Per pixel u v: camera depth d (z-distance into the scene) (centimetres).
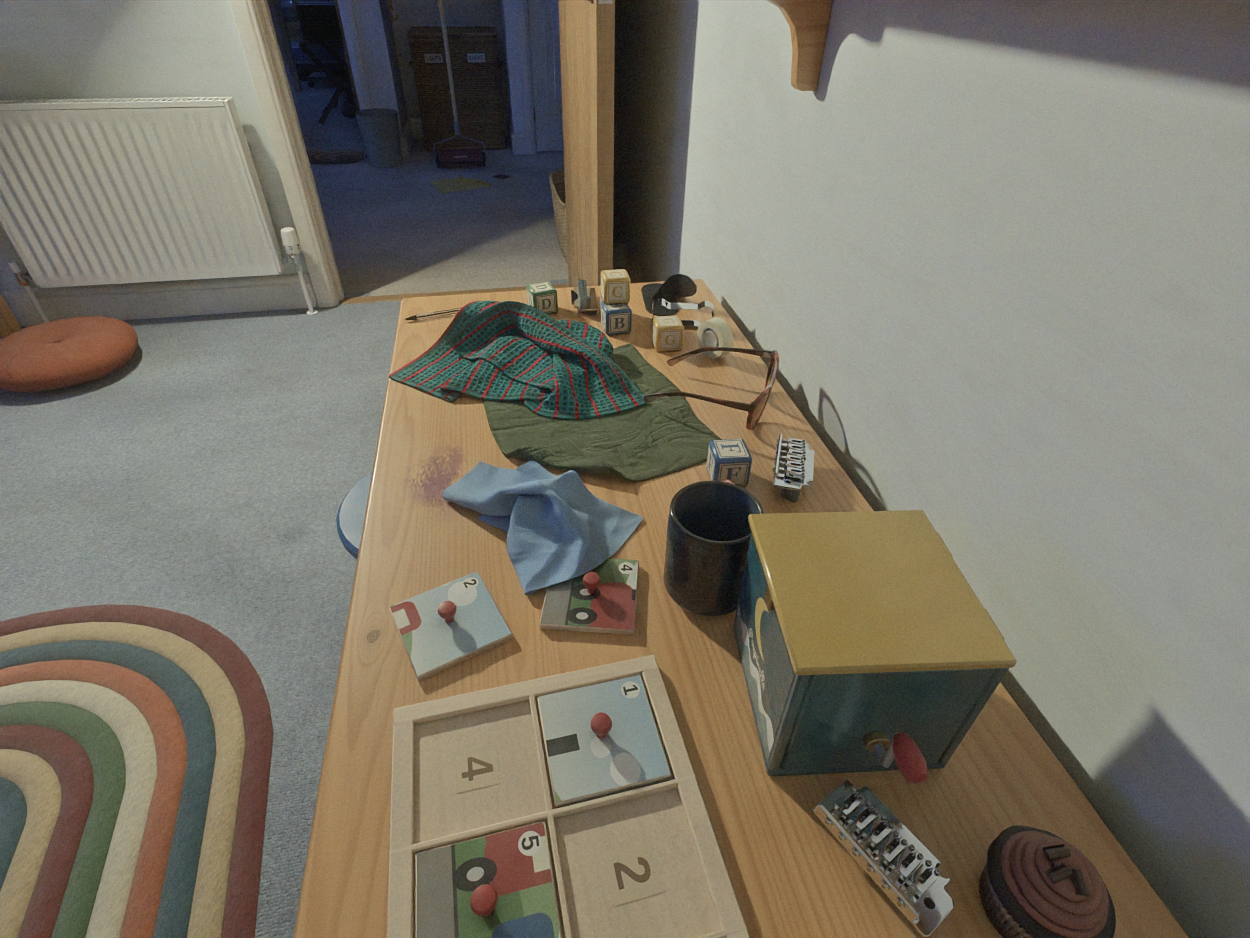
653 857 41.2
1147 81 39.1
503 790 44.3
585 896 39.4
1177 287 38.6
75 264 194.6
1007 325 51.9
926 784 45.6
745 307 106.6
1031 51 46.9
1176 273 38.6
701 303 99.8
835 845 42.4
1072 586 48.4
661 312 105.0
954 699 40.7
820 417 84.9
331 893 39.8
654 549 63.2
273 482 149.9
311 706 105.7
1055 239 46.6
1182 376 38.9
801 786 45.3
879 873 38.6
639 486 70.7
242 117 187.2
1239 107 34.5
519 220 299.5
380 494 69.0
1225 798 39.0
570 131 182.5
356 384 184.2
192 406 174.1
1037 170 47.5
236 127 181.3
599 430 78.8
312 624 118.5
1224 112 35.2
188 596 123.2
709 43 110.0
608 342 90.1
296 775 96.8
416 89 381.1
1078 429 46.4
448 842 41.3
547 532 62.2
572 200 194.3
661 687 50.1
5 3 163.1
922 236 61.0
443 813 43.1
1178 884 42.6
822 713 40.9
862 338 73.0
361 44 350.1
